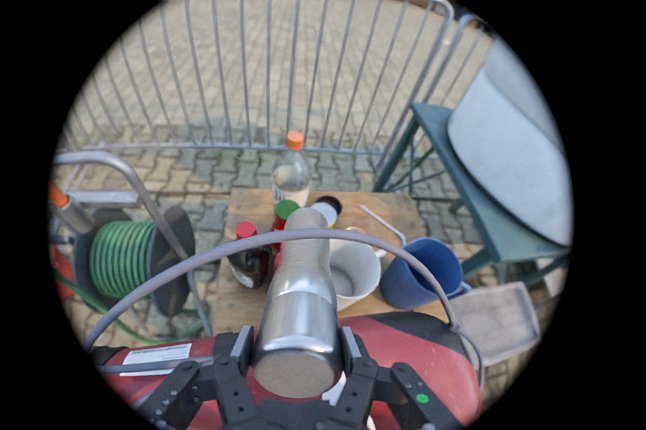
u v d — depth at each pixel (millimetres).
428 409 86
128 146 1325
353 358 127
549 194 483
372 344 229
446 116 877
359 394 92
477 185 656
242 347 132
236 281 579
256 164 1575
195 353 198
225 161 1554
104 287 545
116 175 1368
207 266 1132
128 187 1328
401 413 104
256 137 1739
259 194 745
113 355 184
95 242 541
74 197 392
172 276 132
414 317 270
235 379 98
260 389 185
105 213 607
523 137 487
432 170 1802
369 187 1594
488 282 1288
